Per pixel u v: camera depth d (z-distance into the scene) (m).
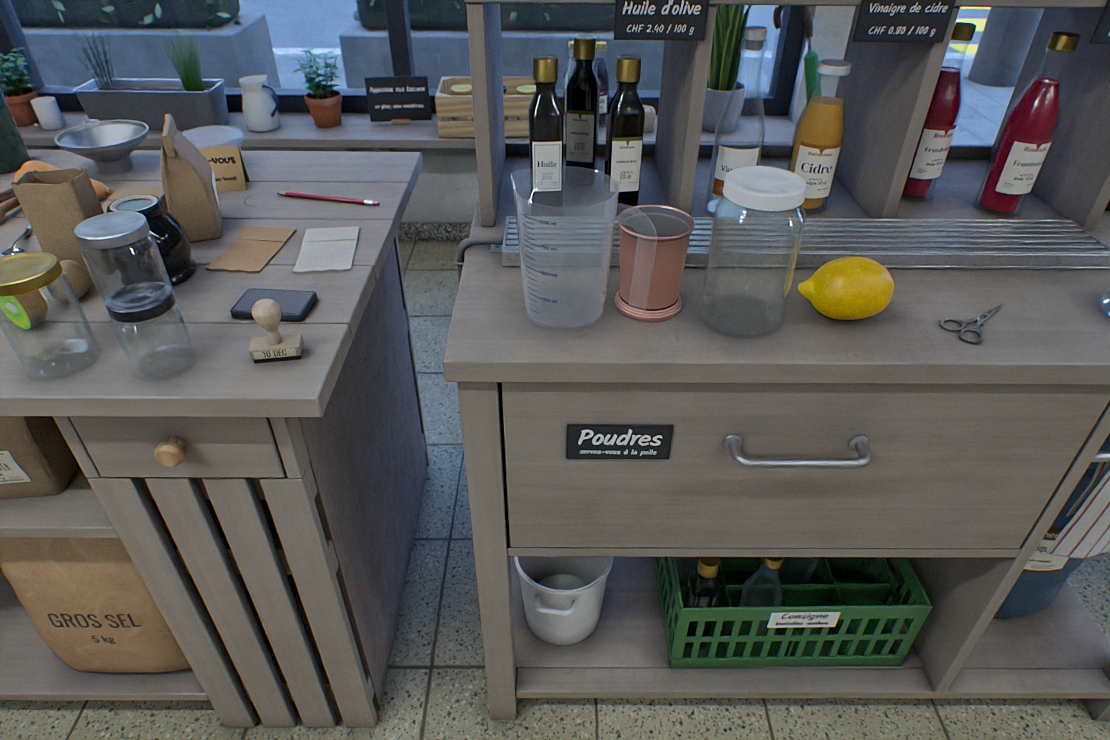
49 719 1.239
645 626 1.291
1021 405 0.818
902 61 0.953
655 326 0.820
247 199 1.140
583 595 1.167
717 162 1.004
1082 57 1.026
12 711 1.250
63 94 2.430
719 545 0.965
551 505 0.916
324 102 2.279
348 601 1.069
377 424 1.229
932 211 1.076
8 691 1.164
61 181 0.909
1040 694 1.202
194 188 0.979
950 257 0.923
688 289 0.887
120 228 0.795
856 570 1.381
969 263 0.929
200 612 1.035
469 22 0.860
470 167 2.528
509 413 0.823
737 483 0.893
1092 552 0.983
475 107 0.920
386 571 1.300
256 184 1.188
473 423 0.830
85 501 0.954
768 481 0.891
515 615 1.307
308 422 0.884
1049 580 1.234
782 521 0.936
